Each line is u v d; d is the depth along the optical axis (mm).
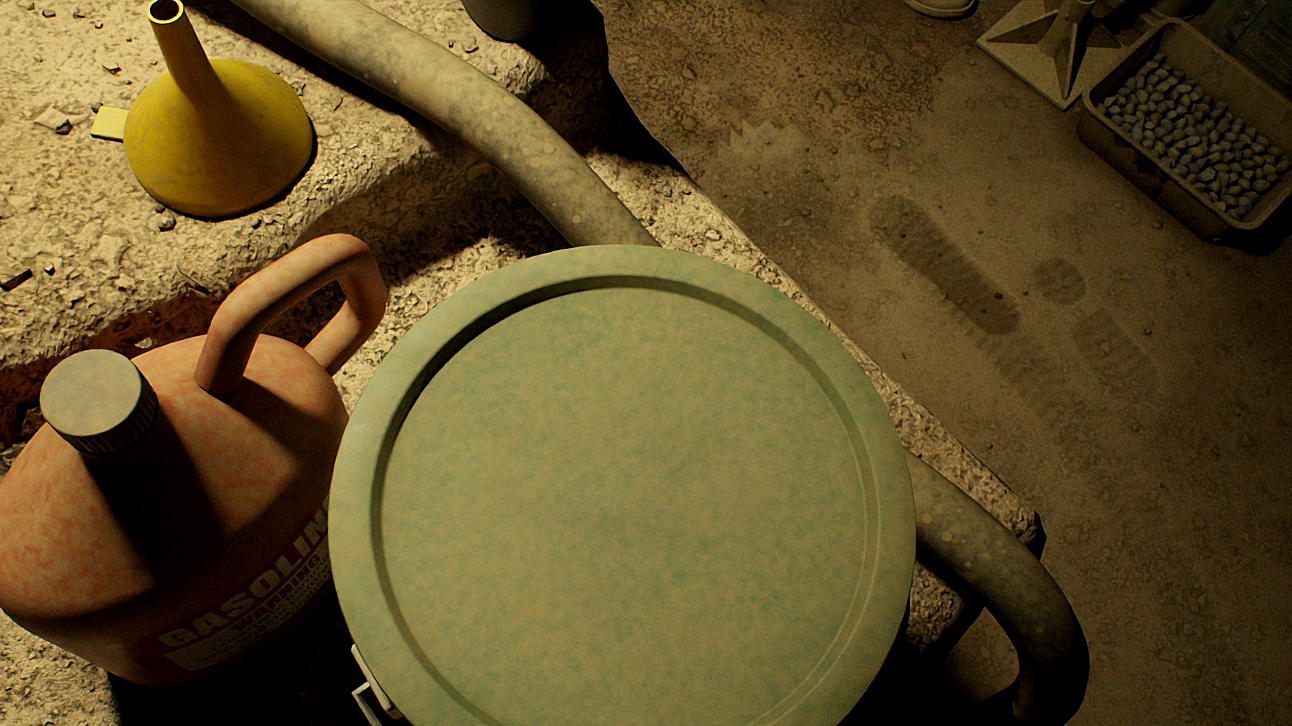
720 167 1912
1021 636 724
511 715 465
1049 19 2012
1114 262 1909
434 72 716
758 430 527
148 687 680
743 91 1982
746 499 513
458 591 483
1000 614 720
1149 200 1968
